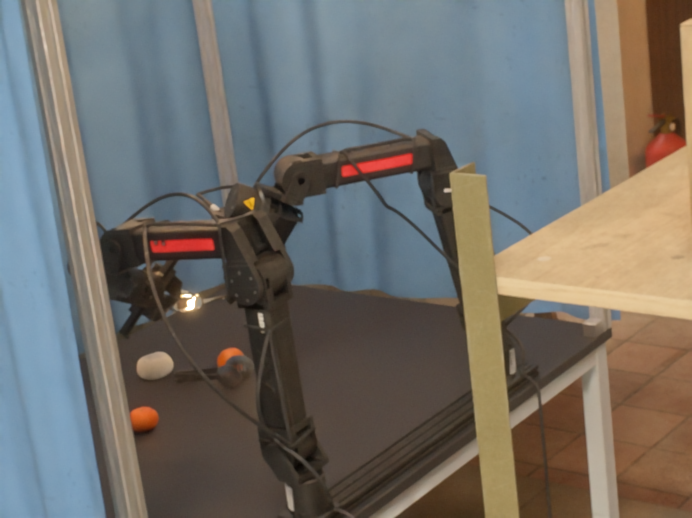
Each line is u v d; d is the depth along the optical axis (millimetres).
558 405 4667
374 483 2465
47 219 1882
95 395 1987
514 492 1418
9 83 1866
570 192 3006
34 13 1831
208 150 3469
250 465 2626
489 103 3034
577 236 1434
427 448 2581
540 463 4318
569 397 4712
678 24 5724
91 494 2024
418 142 2606
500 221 3102
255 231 2313
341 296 3374
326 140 3312
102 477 2652
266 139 3438
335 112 3278
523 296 1346
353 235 3360
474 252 1360
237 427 2781
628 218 1467
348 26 3206
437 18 3074
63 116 1870
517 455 4383
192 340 3228
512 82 2995
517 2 2943
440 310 3219
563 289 1318
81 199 1913
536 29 2950
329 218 3387
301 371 2995
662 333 5102
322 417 2778
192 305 2684
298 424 2335
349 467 2572
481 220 1344
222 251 2255
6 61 1855
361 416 2761
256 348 2306
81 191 1909
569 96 2935
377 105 3213
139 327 3509
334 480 2534
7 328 2001
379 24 3142
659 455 4277
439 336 3081
